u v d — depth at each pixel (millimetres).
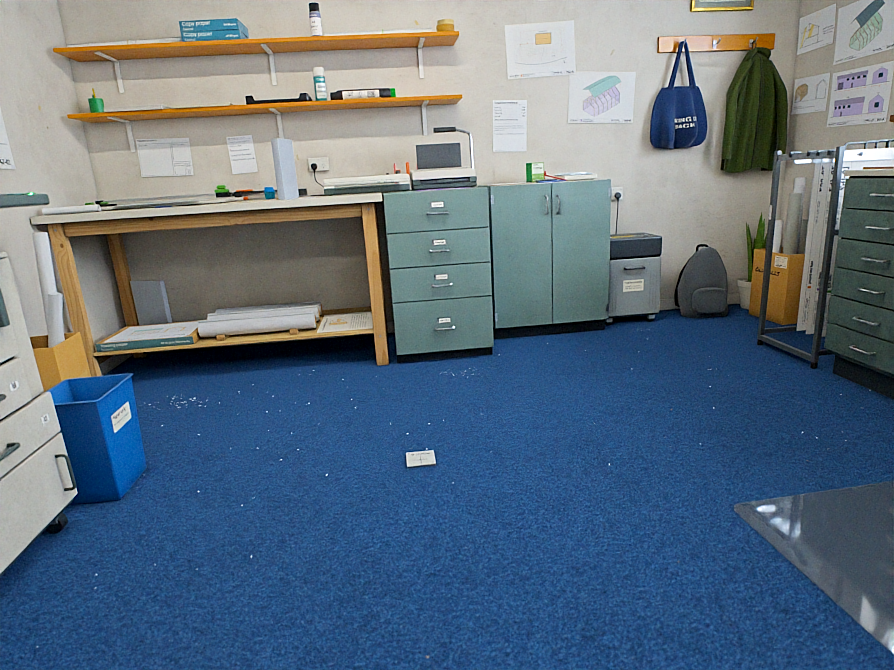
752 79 3410
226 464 2060
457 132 3427
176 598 1390
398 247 2865
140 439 2029
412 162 3444
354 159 3402
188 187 3339
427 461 1977
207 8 3104
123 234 3368
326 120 3327
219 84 3212
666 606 1274
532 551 1489
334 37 2982
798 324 2787
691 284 3591
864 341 2322
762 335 3008
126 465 1912
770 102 3449
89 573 1500
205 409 2592
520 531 1576
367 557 1504
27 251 2603
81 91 3142
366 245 2884
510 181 3540
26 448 1506
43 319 2682
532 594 1337
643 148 3577
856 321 2355
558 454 1991
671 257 3792
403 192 2816
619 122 3512
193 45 2919
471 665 1151
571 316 3375
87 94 3149
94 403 1748
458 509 1698
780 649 1141
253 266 3503
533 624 1247
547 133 3487
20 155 2606
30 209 2650
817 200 2623
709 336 3230
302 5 3152
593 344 3210
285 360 3252
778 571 1359
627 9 3347
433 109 3377
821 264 2646
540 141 3496
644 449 1989
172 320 3535
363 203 2827
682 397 2411
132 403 1982
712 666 1113
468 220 2868
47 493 1578
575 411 2337
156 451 2196
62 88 3005
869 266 2266
